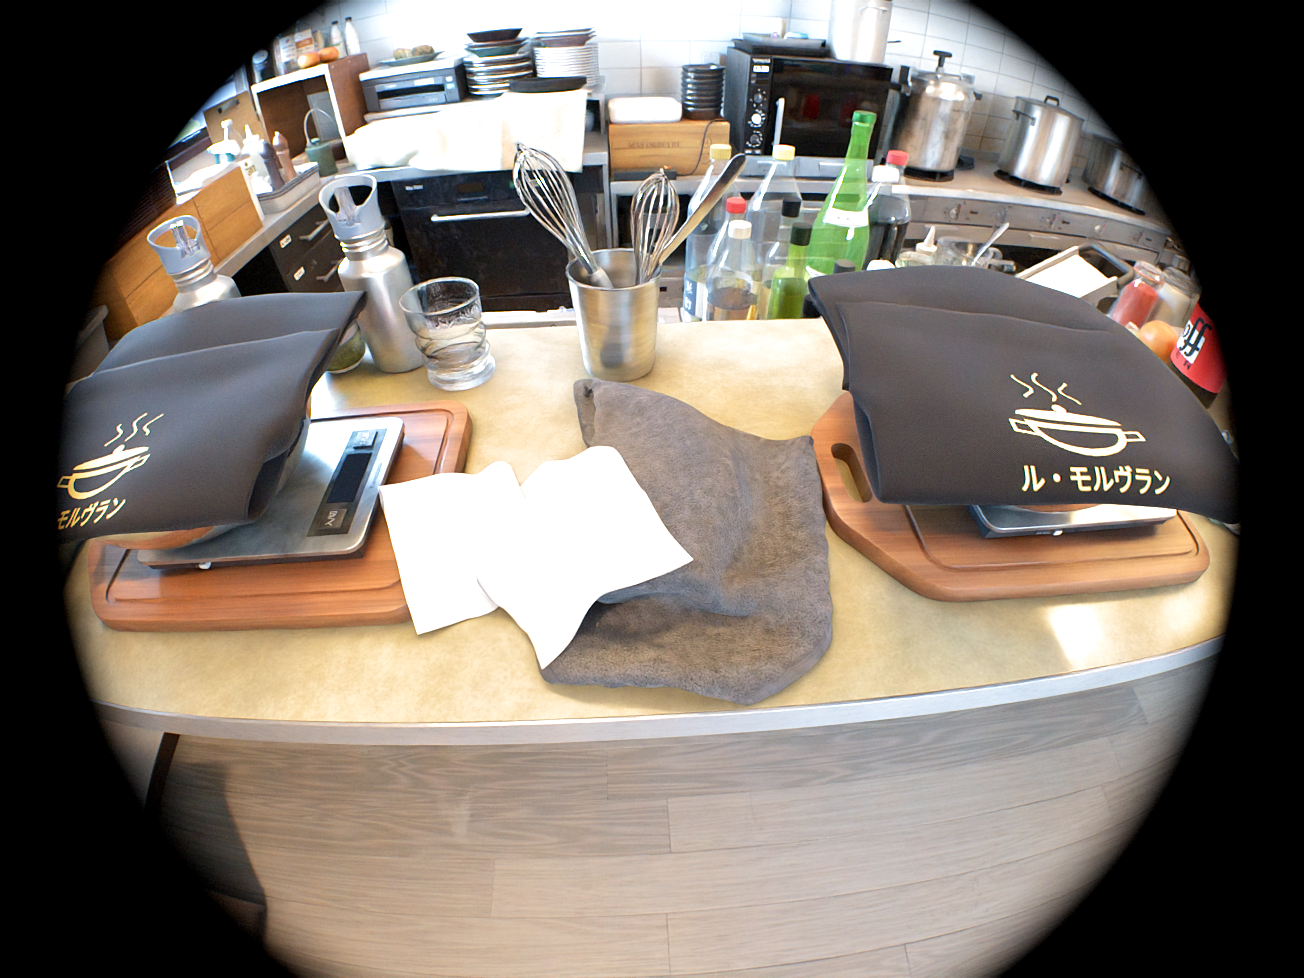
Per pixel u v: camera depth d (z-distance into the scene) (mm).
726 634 359
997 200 1796
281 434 297
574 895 1030
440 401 520
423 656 354
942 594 371
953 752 1212
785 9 1763
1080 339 376
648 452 430
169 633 360
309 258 1551
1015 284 434
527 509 384
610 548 358
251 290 1426
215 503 261
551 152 1644
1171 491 266
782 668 332
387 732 328
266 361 359
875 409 310
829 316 411
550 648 338
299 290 1504
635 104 1638
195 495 261
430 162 1629
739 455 448
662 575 347
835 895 1018
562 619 342
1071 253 780
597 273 533
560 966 936
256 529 378
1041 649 349
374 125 1653
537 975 923
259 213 1321
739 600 361
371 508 392
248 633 363
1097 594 378
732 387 564
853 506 419
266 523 383
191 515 257
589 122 1869
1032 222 1874
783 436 508
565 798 1166
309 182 1504
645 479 408
